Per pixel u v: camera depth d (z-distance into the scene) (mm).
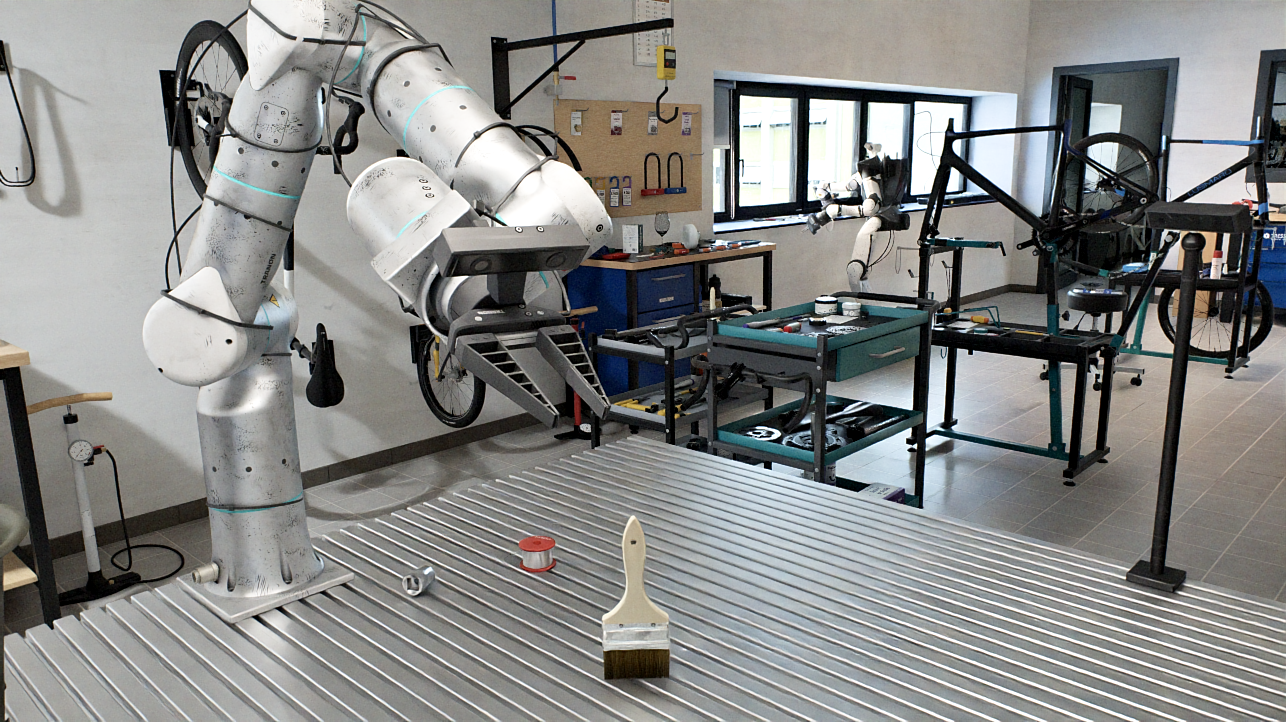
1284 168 7833
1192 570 3213
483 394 4226
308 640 1178
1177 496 3893
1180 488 3983
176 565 3417
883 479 4165
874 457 4466
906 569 1344
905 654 1123
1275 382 5717
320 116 1124
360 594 1313
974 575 1323
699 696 1039
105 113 3417
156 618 1246
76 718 1021
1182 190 8351
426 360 4491
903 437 4769
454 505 1636
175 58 3561
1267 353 6511
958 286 4629
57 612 2925
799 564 1374
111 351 3543
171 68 3556
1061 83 8922
